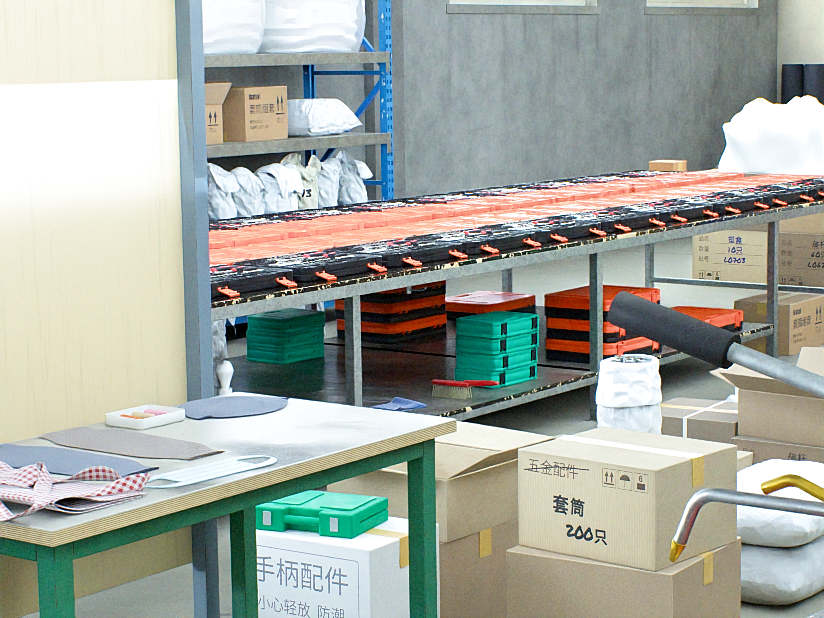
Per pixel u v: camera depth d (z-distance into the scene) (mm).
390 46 10961
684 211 8363
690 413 6583
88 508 3037
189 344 4011
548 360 8160
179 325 4001
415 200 9039
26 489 3076
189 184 3959
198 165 3956
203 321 3999
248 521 4032
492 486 5105
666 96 14870
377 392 7470
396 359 8246
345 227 7831
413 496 3746
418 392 7457
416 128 12367
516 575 4724
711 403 6758
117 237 3843
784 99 16080
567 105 13763
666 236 8062
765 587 5201
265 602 4661
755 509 5226
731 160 12116
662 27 14750
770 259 9063
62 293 3737
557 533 4683
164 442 3548
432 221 7990
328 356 8353
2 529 2993
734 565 4800
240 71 11011
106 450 3491
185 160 3958
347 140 10702
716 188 9576
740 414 6346
